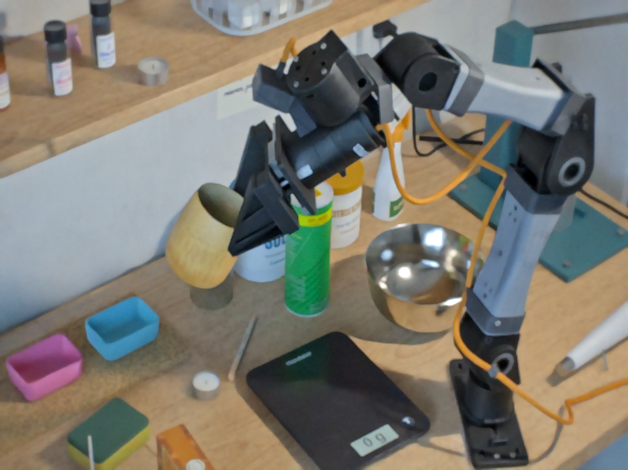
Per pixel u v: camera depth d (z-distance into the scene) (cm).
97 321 194.5
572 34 232.7
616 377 193.6
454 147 167.5
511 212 170.2
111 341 194.2
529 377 193.1
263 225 153.0
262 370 190.2
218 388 188.2
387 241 203.9
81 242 202.1
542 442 183.7
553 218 168.8
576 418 187.2
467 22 237.0
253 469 178.7
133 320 197.7
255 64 177.1
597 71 230.8
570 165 163.6
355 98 146.3
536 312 203.7
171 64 174.8
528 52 212.3
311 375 189.7
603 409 188.7
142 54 176.5
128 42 178.7
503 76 155.7
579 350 191.4
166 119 202.1
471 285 178.6
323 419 183.3
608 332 194.0
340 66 143.8
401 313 193.6
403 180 218.0
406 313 193.1
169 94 169.9
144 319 197.2
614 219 221.6
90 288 207.4
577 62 233.9
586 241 214.6
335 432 181.5
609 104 231.1
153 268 209.2
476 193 223.5
